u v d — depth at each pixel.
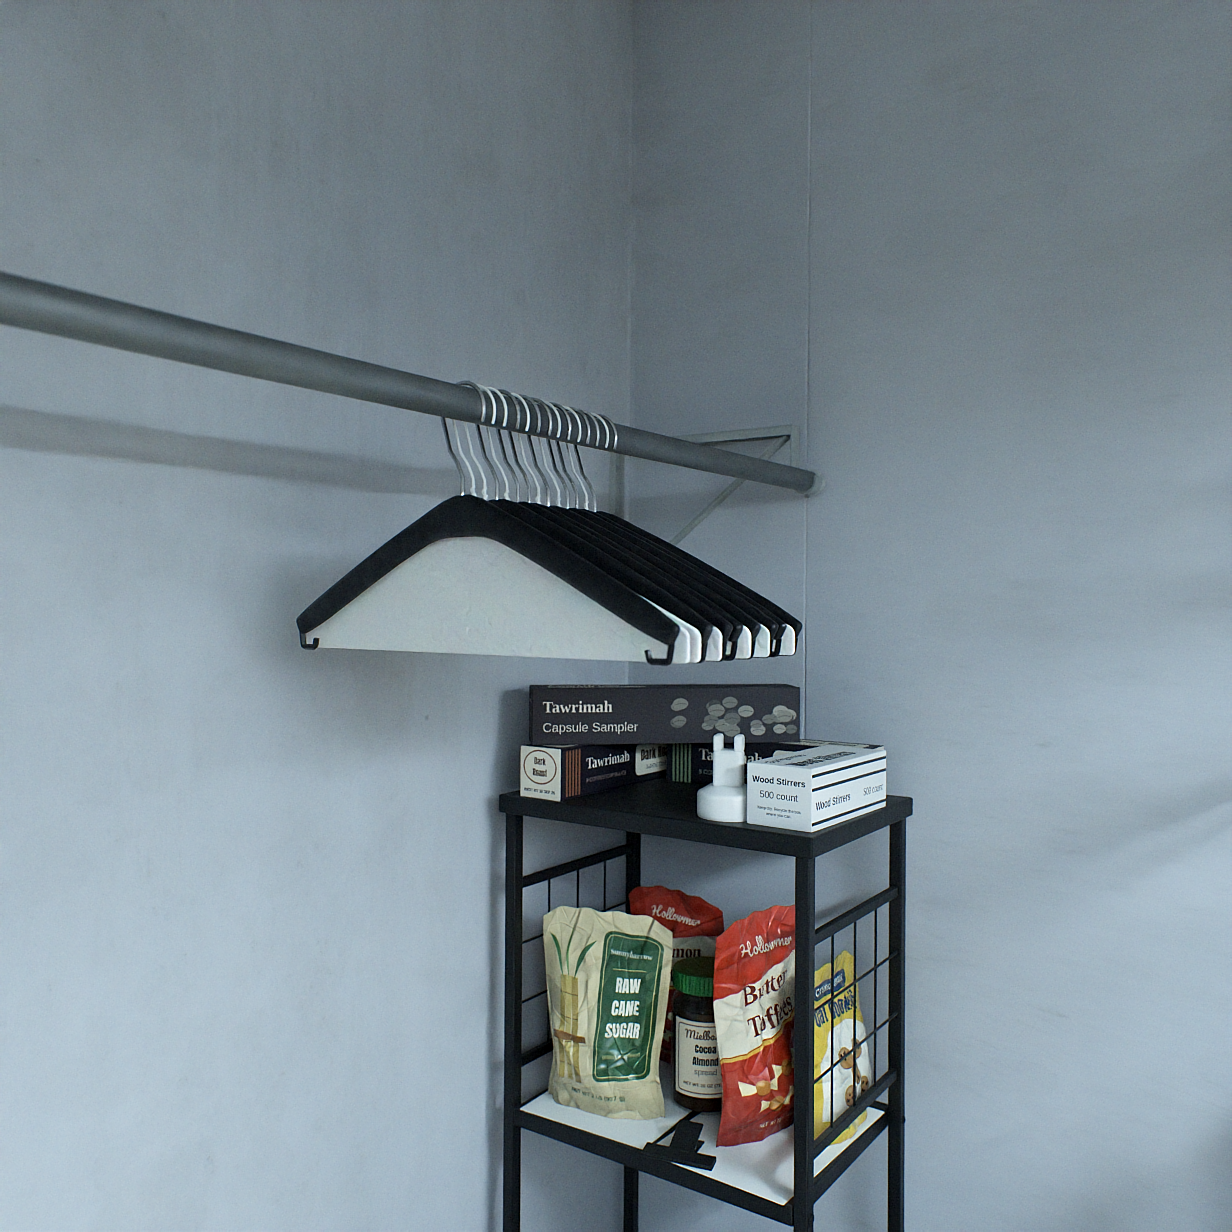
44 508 0.890
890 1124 1.300
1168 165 1.179
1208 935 1.160
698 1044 1.276
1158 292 1.185
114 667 0.940
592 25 1.496
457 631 0.877
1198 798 1.164
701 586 0.861
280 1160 1.089
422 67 1.233
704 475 1.509
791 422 1.433
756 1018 1.224
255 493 1.055
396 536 0.899
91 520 0.922
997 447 1.282
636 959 1.270
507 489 0.902
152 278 0.966
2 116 0.862
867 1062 1.265
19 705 0.875
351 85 1.149
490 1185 1.348
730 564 1.486
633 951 1.277
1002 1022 1.282
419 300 1.232
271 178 1.068
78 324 0.594
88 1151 0.928
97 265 0.925
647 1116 1.267
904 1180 1.350
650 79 1.558
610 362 1.539
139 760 0.960
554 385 1.435
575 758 1.282
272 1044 1.079
